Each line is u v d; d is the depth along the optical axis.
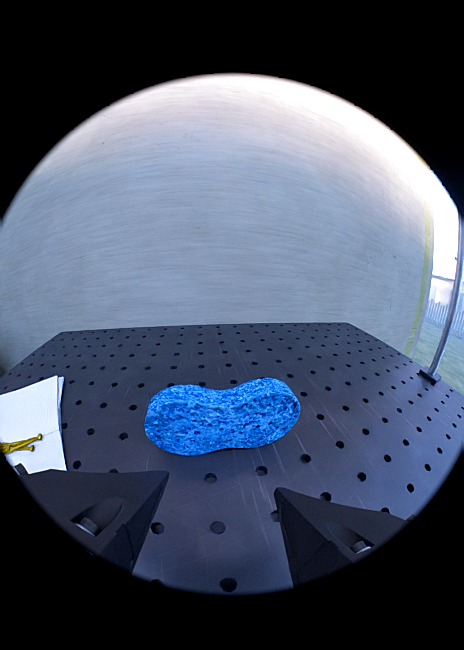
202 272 0.633
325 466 0.138
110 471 0.119
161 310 0.659
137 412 0.205
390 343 0.993
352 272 0.729
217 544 0.073
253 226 0.595
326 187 0.551
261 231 0.606
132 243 0.541
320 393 0.255
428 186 0.521
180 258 0.599
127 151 0.369
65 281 0.520
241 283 0.673
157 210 0.512
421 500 0.056
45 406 0.149
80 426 0.157
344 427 0.185
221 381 0.286
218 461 0.154
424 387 0.222
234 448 0.170
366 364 0.332
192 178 0.484
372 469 0.117
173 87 0.238
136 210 0.494
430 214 0.630
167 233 0.555
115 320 0.635
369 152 0.452
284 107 0.347
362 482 0.108
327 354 0.379
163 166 0.439
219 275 0.648
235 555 0.064
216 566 0.054
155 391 0.250
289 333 0.495
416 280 0.836
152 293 0.628
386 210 0.610
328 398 0.242
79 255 0.500
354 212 0.608
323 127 0.399
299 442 0.174
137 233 0.531
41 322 0.544
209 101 0.312
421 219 0.645
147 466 0.136
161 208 0.512
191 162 0.453
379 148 0.430
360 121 0.350
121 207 0.473
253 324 0.556
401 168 0.479
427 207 0.604
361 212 0.610
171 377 0.287
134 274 0.587
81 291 0.557
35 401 0.148
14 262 0.383
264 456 0.160
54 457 0.098
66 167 0.306
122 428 0.175
